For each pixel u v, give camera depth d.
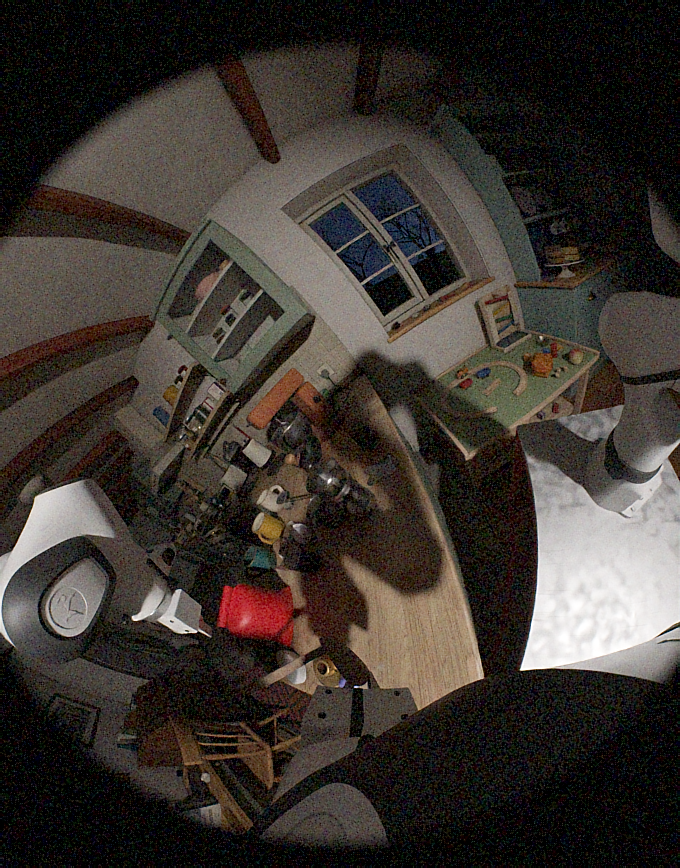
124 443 1.246
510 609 0.407
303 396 0.725
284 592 0.337
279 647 0.250
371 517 0.379
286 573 0.417
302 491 0.649
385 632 0.191
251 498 0.994
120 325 0.432
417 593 0.212
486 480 0.937
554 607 0.100
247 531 1.424
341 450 0.653
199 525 1.569
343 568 0.331
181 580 2.798
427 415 1.299
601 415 0.164
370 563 0.304
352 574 0.309
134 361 0.793
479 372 0.793
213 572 2.647
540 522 0.217
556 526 0.185
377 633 0.196
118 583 0.061
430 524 0.281
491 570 0.607
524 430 0.351
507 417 0.575
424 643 0.147
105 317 0.314
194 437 1.124
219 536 1.397
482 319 0.807
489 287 0.658
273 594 0.304
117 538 0.080
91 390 0.474
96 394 0.539
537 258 0.392
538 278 0.406
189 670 0.701
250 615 0.223
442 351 0.980
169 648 0.945
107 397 0.631
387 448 0.494
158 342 0.783
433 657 0.124
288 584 0.384
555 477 0.233
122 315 0.423
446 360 1.017
